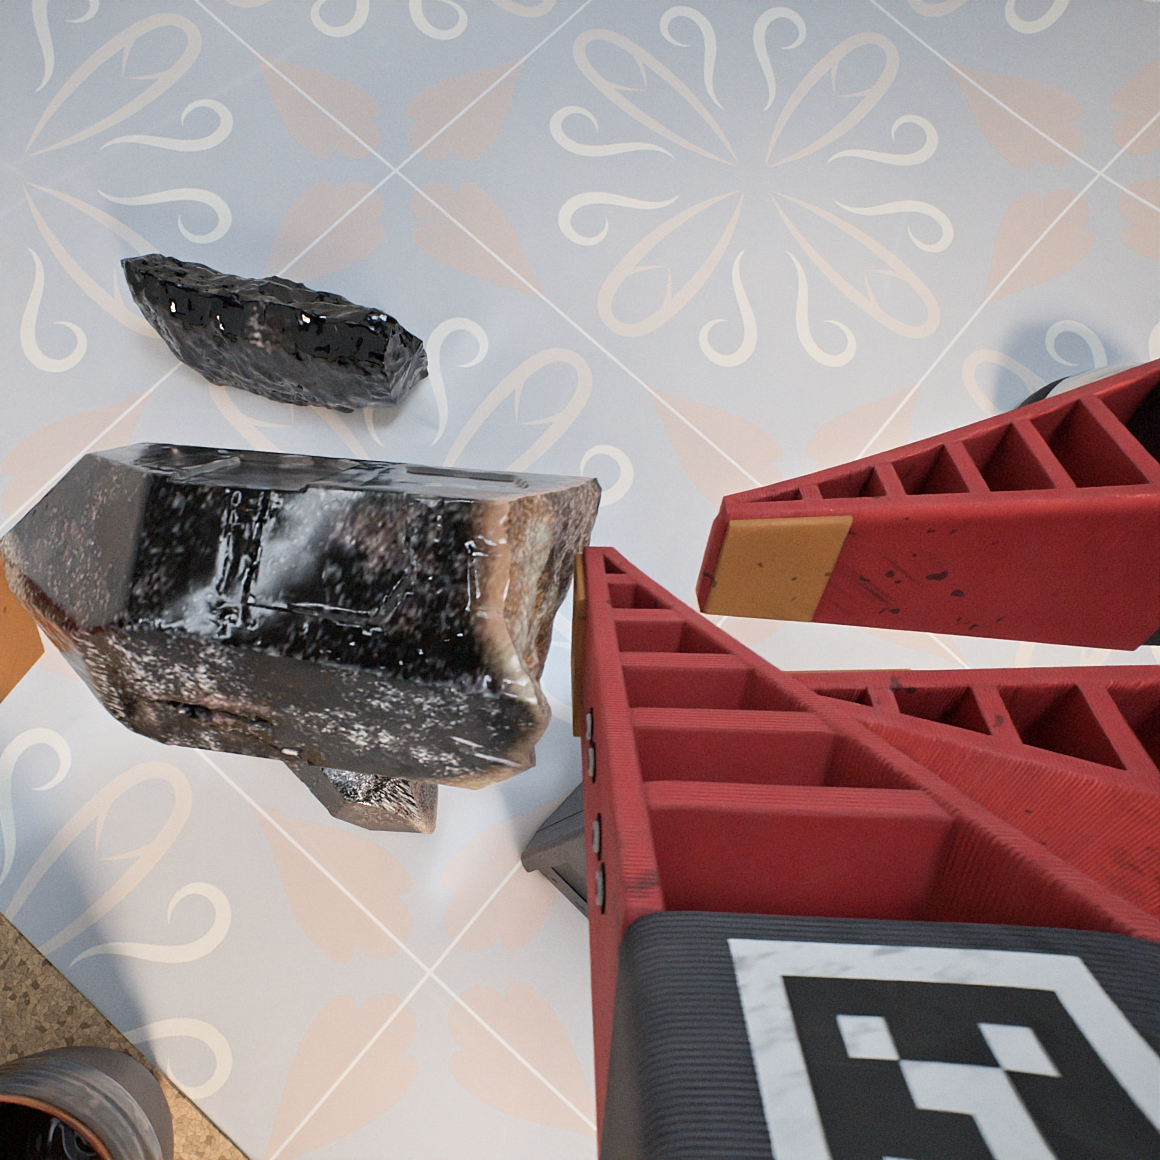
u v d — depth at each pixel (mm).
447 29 397
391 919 317
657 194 389
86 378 348
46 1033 297
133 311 356
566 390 366
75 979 304
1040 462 107
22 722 319
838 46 415
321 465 110
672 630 85
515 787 331
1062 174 411
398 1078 307
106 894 310
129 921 309
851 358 381
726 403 371
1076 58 422
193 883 314
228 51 385
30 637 119
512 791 330
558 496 97
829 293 387
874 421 376
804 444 371
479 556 86
